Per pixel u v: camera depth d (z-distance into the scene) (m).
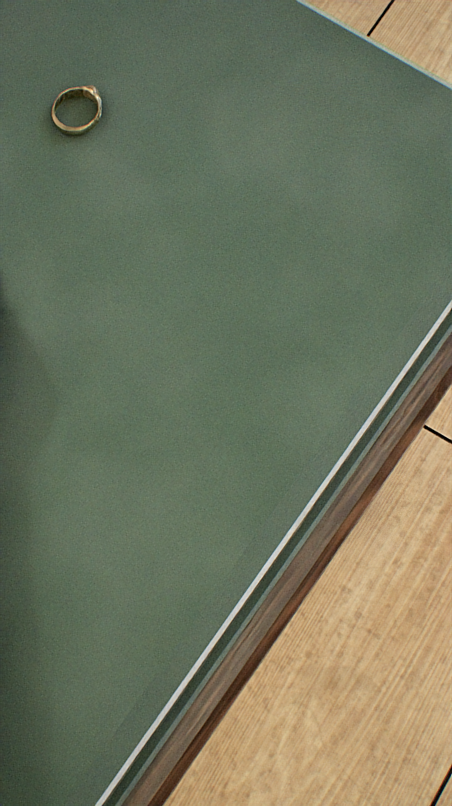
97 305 0.419
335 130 0.446
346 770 0.848
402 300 0.421
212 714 0.402
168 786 0.395
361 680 0.871
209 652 0.405
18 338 0.414
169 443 0.401
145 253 0.427
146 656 0.375
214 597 0.383
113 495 0.394
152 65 0.456
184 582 0.384
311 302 0.420
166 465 0.398
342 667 0.875
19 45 0.459
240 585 0.389
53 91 0.451
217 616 0.385
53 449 0.400
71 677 0.373
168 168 0.439
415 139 0.445
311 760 0.851
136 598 0.382
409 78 0.455
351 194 0.436
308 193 0.436
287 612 0.416
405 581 0.898
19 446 0.400
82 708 0.369
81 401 0.406
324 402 0.407
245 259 0.426
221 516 0.392
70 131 0.440
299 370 0.411
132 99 0.450
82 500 0.393
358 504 0.430
